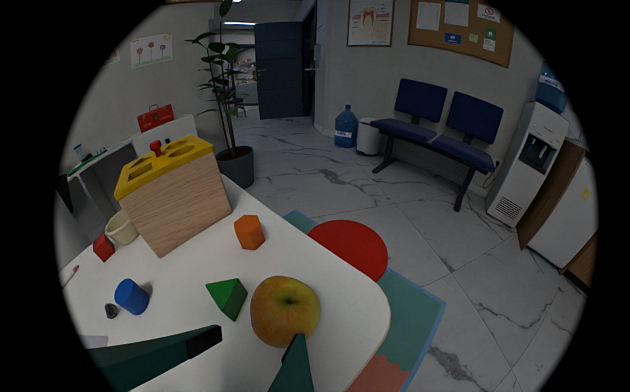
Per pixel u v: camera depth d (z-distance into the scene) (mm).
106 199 688
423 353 526
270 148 1952
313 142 2115
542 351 370
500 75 764
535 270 750
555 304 529
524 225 950
